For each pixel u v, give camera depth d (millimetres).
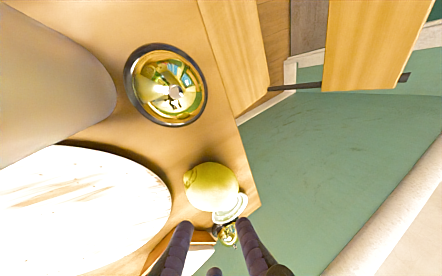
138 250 214
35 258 131
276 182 448
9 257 119
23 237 120
